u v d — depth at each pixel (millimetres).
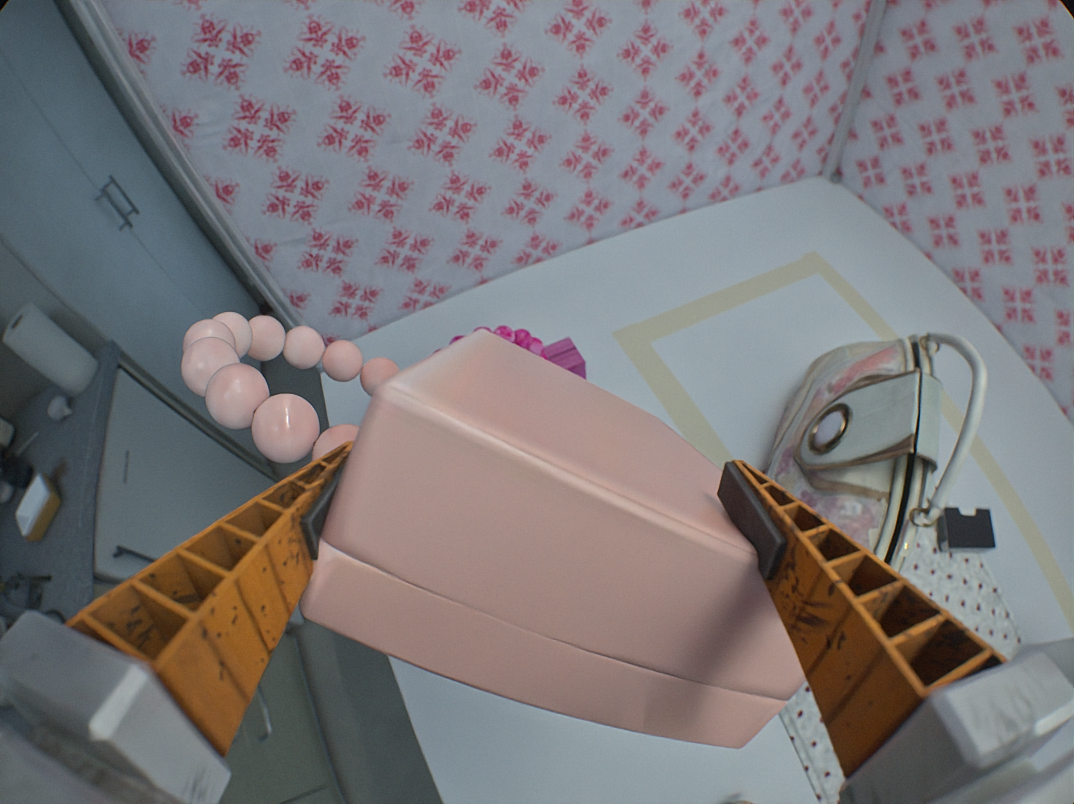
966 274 580
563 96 497
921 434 258
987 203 481
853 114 648
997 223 478
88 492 633
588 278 690
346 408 620
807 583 67
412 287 656
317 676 1238
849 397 342
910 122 546
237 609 55
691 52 492
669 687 89
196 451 1111
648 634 85
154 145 1234
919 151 561
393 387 73
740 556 82
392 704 1183
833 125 684
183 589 58
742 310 627
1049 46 246
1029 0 230
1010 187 427
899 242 675
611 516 79
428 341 663
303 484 83
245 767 717
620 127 564
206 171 385
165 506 890
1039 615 335
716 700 91
